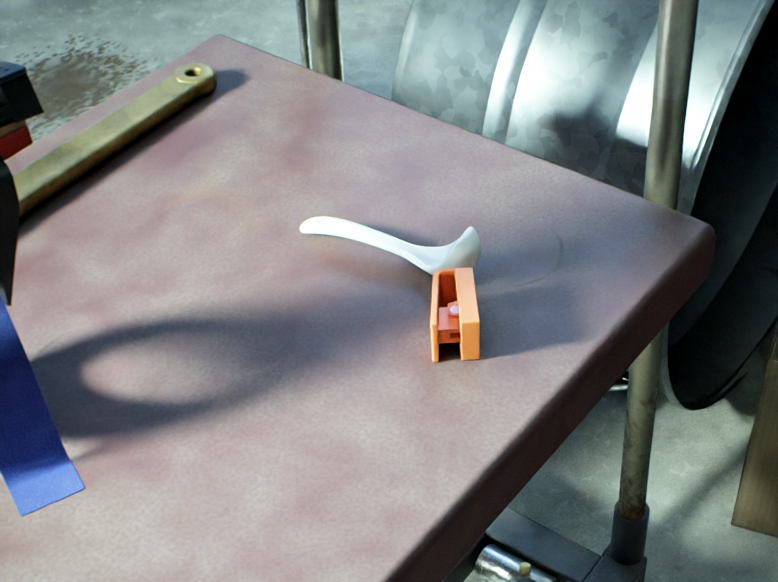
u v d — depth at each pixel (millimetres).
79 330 740
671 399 1399
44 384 708
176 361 723
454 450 678
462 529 665
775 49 1693
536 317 754
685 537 1444
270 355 728
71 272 777
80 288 767
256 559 625
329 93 925
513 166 863
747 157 1754
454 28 1294
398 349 733
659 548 1432
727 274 1732
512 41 1257
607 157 1214
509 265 788
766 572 1410
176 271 779
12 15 2257
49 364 720
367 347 734
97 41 2198
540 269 786
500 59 1265
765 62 1708
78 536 633
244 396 704
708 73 1147
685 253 801
